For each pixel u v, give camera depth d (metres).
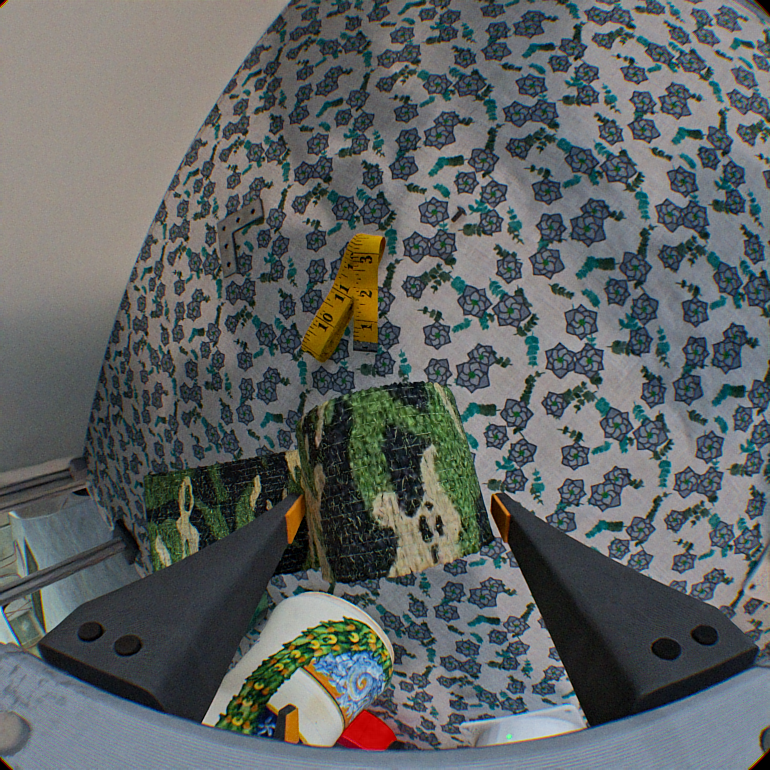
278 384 0.328
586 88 0.198
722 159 0.166
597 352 0.224
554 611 0.060
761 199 0.158
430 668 0.300
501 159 0.232
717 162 0.168
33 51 0.146
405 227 0.267
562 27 0.193
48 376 0.388
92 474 0.524
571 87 0.202
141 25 0.202
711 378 0.192
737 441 0.186
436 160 0.251
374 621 0.310
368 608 0.319
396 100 0.256
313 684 0.230
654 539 0.215
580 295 0.224
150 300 0.397
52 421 0.434
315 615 0.290
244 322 0.337
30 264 0.283
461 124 0.239
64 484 0.493
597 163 0.206
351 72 0.267
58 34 0.152
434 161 0.252
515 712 0.269
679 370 0.202
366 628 0.290
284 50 0.291
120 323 0.431
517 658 0.265
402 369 0.280
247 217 0.320
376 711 0.336
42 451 0.444
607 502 0.229
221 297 0.347
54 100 0.195
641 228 0.201
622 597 0.050
